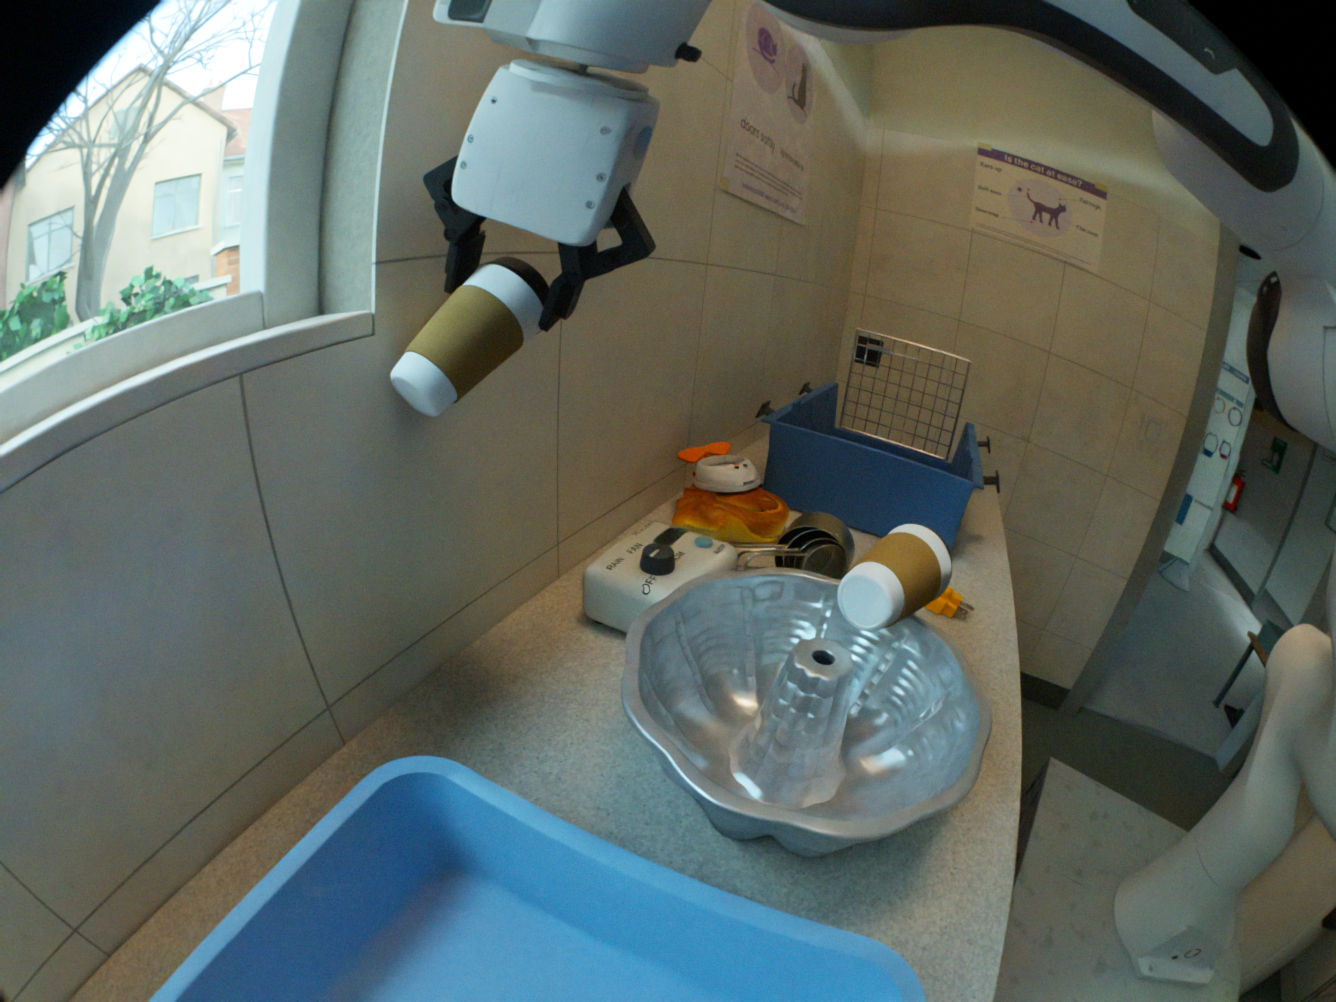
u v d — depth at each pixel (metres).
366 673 0.380
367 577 0.357
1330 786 0.155
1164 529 1.226
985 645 0.560
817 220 0.972
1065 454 1.336
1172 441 1.103
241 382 0.213
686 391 0.722
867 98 1.020
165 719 0.214
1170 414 1.072
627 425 0.619
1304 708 0.217
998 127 0.915
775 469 0.780
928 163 1.096
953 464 1.001
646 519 0.730
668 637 0.402
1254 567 2.857
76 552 0.143
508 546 0.502
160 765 0.212
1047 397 1.289
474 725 0.411
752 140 0.594
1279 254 0.094
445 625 0.455
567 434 0.524
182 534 0.208
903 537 0.384
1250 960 0.504
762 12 0.441
